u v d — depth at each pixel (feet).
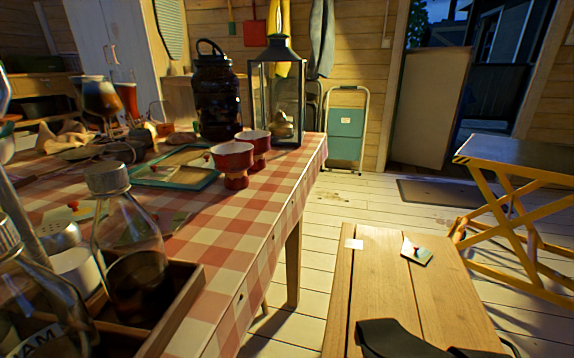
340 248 2.640
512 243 3.472
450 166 8.670
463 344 1.739
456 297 2.086
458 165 8.823
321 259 4.600
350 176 7.944
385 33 6.717
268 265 1.269
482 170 8.342
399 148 8.855
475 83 13.156
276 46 2.332
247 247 1.163
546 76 6.172
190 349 0.750
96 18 6.783
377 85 7.249
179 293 0.821
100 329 0.719
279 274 4.281
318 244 4.981
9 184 0.571
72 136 2.486
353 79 7.356
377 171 8.179
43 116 8.548
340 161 8.418
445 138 7.946
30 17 8.971
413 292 2.138
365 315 1.941
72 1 6.772
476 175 3.503
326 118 7.777
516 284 3.540
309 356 3.084
